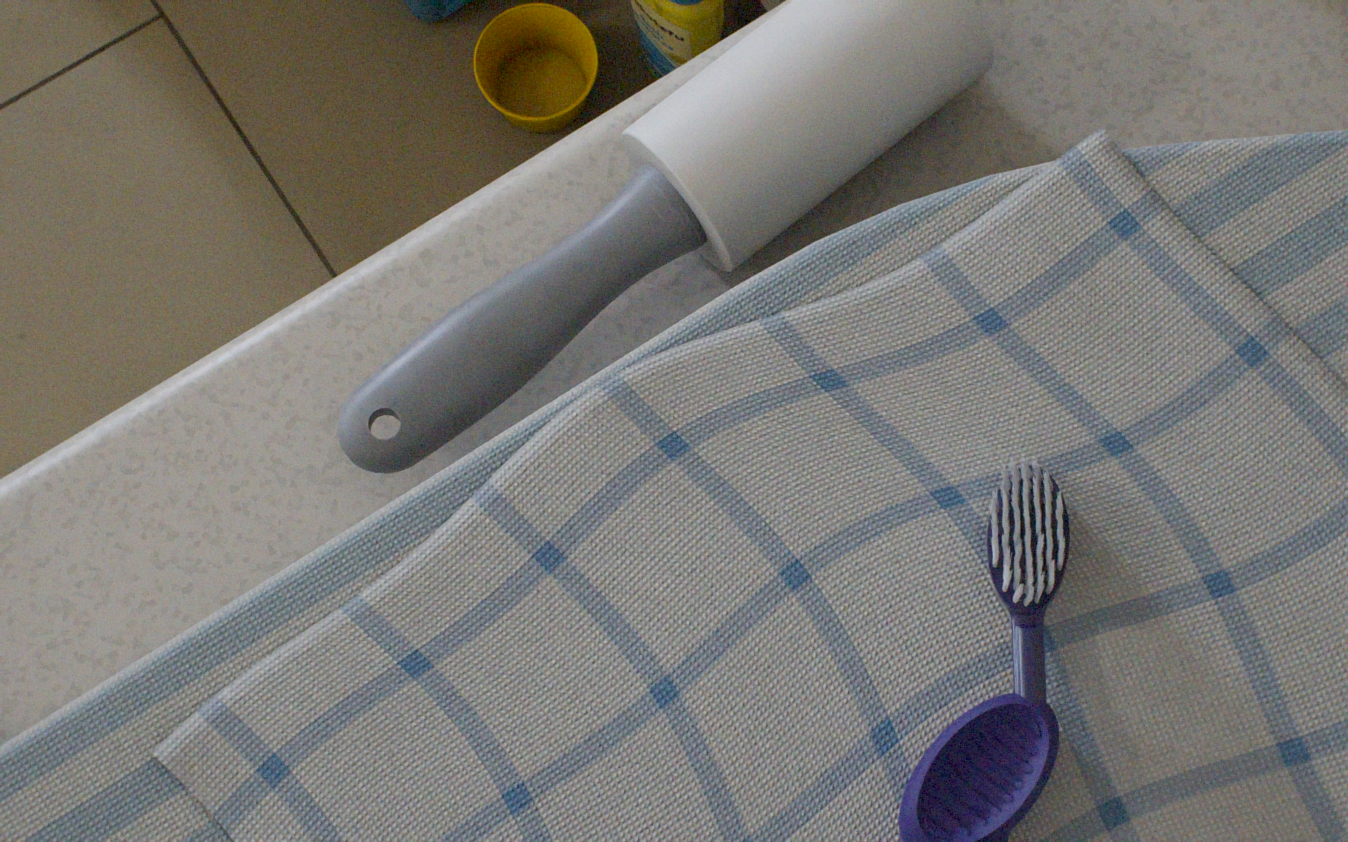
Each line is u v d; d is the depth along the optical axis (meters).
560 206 0.717
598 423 0.615
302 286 1.651
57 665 0.688
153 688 0.604
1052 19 0.728
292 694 0.602
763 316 0.623
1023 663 0.589
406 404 0.666
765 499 0.611
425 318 0.710
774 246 0.713
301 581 0.609
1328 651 0.600
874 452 0.614
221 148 1.675
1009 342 0.619
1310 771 0.594
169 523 0.697
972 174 0.717
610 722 0.599
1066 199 0.628
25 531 0.697
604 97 1.679
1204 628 0.602
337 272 1.653
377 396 0.667
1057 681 0.600
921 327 0.621
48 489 0.700
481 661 0.603
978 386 0.617
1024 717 0.583
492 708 0.600
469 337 0.670
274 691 0.602
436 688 0.602
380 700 0.601
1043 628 0.593
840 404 0.616
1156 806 0.592
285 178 1.669
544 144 1.672
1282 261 0.624
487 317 0.671
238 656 0.605
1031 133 0.720
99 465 0.701
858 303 0.622
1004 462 0.612
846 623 0.604
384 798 0.596
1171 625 0.602
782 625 0.604
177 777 0.596
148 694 0.603
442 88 1.682
